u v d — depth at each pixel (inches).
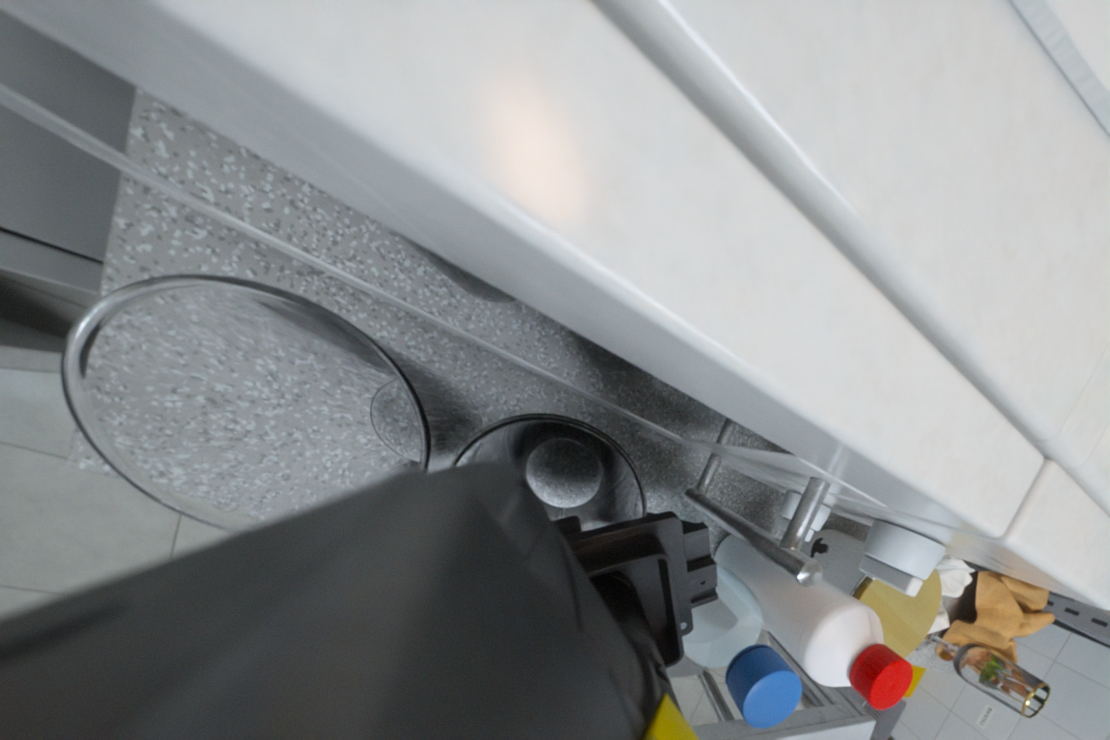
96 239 7.70
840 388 2.73
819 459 4.17
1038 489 4.22
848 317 2.58
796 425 3.11
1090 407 3.94
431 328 9.49
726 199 2.07
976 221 2.68
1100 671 46.35
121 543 32.04
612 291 2.04
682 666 47.89
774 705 6.53
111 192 7.66
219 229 7.72
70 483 29.97
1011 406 3.60
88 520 30.92
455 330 8.03
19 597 30.70
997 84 2.42
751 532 6.92
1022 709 16.69
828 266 2.42
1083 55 2.47
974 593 23.27
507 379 10.44
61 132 5.00
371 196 2.19
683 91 1.98
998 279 2.92
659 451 12.75
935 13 2.14
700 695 63.41
